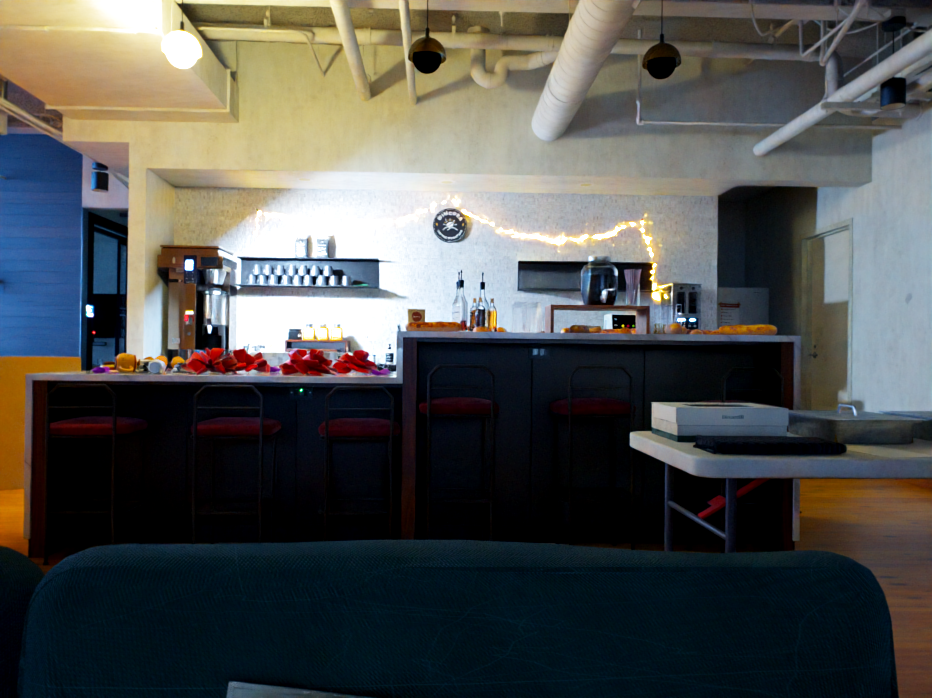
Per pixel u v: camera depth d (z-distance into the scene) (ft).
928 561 11.827
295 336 22.007
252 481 12.536
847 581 1.637
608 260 13.057
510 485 12.688
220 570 1.603
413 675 1.510
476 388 11.460
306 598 1.556
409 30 15.889
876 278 20.826
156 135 20.402
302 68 20.554
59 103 19.013
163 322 21.796
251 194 22.682
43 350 26.183
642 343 11.891
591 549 1.780
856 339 21.788
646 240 23.043
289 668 1.508
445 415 11.463
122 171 23.706
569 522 11.484
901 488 18.469
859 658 1.587
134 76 17.085
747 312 27.229
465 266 22.893
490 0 15.505
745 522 12.825
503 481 12.685
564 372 12.733
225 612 1.538
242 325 22.644
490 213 22.931
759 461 5.584
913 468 5.645
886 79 15.099
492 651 1.528
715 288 23.159
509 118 20.744
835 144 21.061
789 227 26.033
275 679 1.503
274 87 20.523
